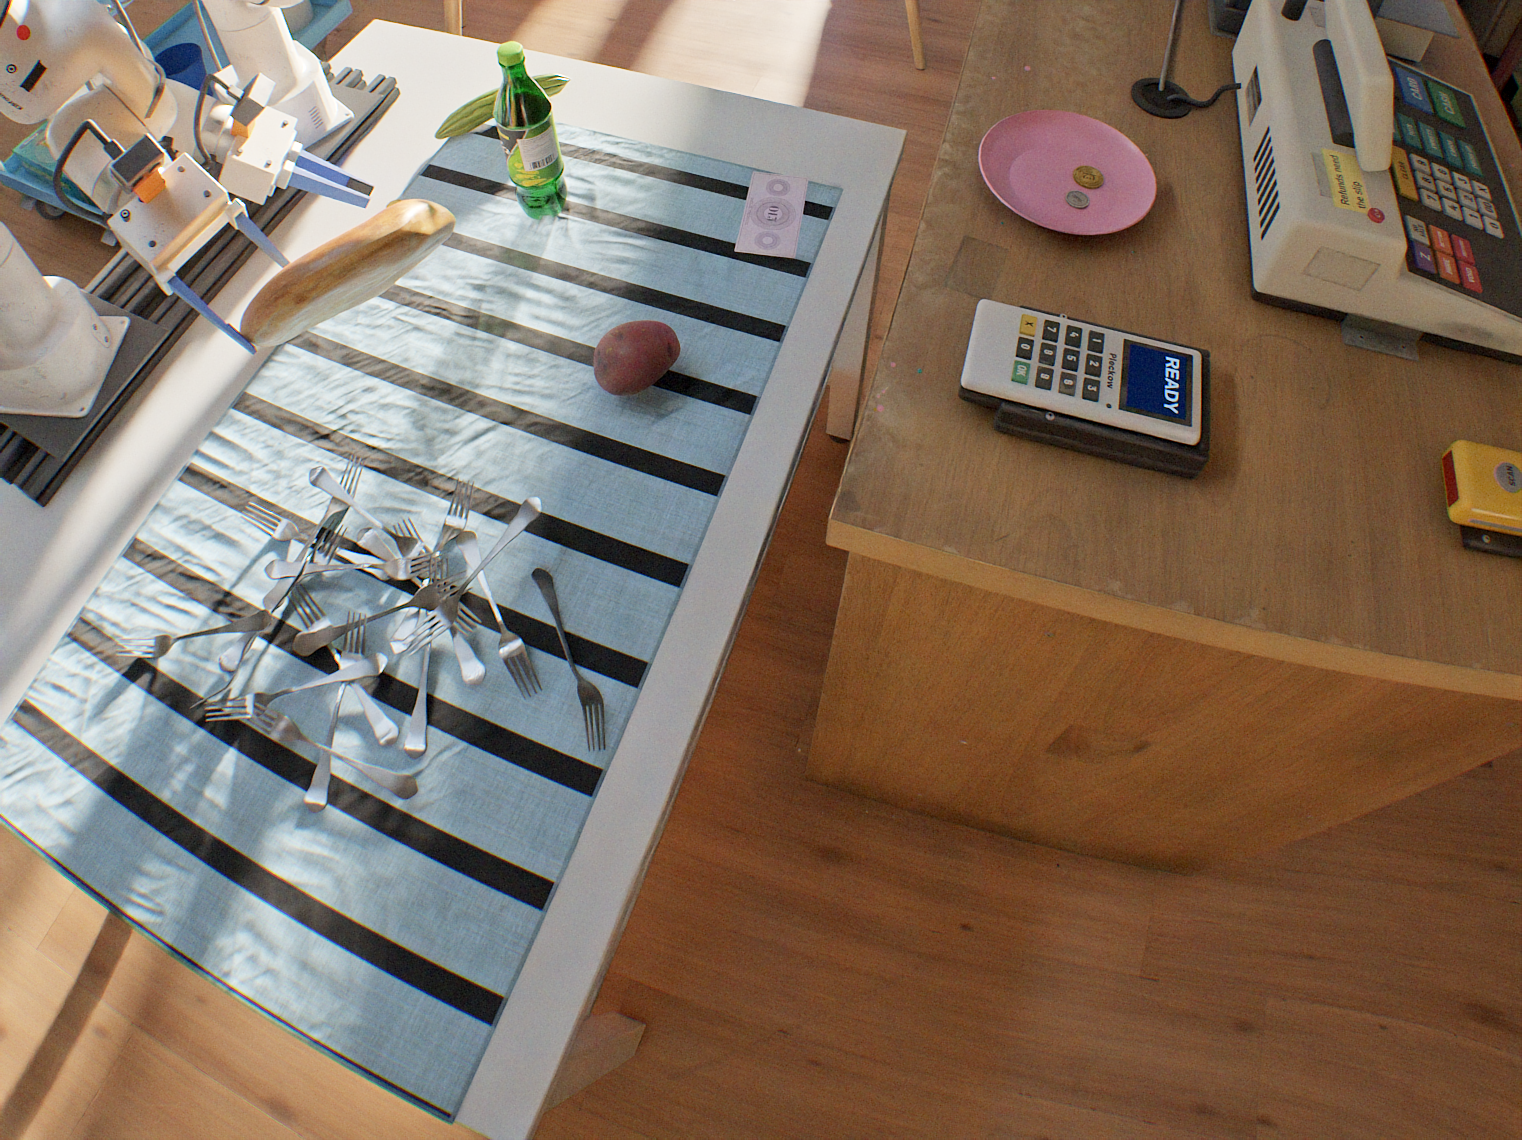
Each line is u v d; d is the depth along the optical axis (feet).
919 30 7.740
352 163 3.692
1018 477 1.937
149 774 1.978
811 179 3.620
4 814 1.833
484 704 2.201
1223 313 2.253
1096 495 1.900
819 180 3.616
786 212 3.483
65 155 2.159
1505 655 1.552
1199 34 3.161
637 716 2.196
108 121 2.365
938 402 2.079
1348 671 1.682
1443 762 2.011
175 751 2.033
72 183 5.953
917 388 2.107
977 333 2.066
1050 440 1.973
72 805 1.883
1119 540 1.823
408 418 2.824
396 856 1.909
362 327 3.081
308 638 2.246
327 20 7.617
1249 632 1.678
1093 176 2.590
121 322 2.910
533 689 2.228
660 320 3.117
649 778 2.085
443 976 1.714
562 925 1.823
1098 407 1.918
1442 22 2.959
